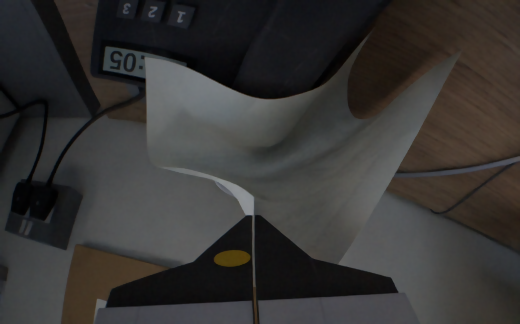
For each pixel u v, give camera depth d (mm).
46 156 214
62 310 235
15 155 167
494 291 563
